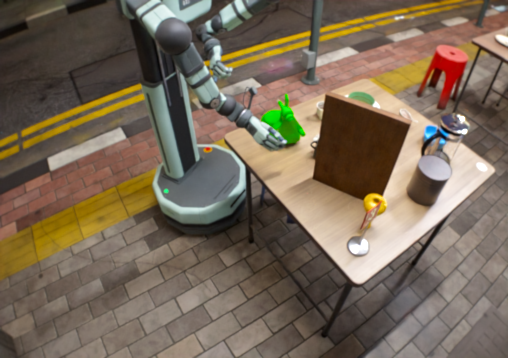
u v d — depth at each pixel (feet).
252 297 5.354
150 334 4.885
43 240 5.954
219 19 3.705
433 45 11.745
